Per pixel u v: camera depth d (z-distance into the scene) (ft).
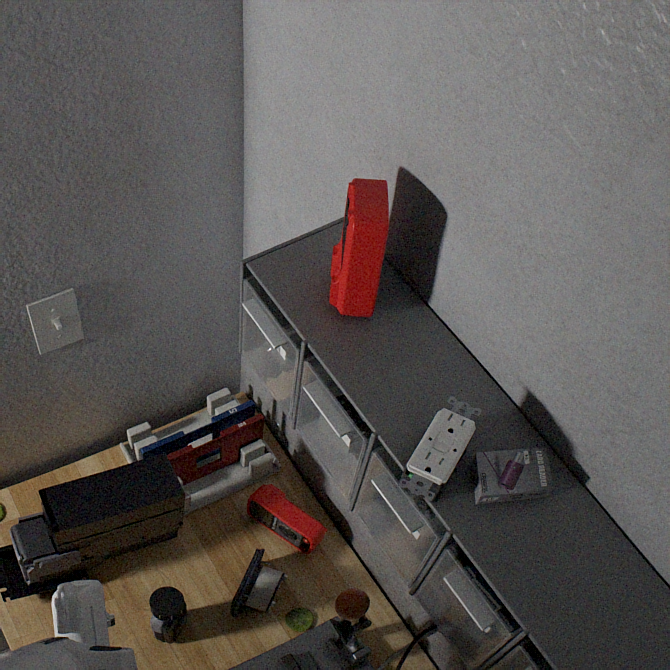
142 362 4.320
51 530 3.548
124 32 3.101
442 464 2.045
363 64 2.593
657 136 1.534
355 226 2.389
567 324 1.985
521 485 2.014
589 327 1.899
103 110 3.267
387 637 3.452
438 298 2.579
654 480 1.721
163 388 4.547
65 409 4.290
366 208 2.416
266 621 3.634
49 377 4.076
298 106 3.101
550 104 1.845
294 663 3.324
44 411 4.227
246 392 4.806
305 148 3.157
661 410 1.671
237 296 4.328
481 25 2.002
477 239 2.291
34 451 4.411
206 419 4.630
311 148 3.110
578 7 1.658
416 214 2.567
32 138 3.201
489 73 2.032
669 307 1.599
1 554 3.964
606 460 1.911
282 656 3.413
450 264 2.461
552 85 1.819
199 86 3.401
